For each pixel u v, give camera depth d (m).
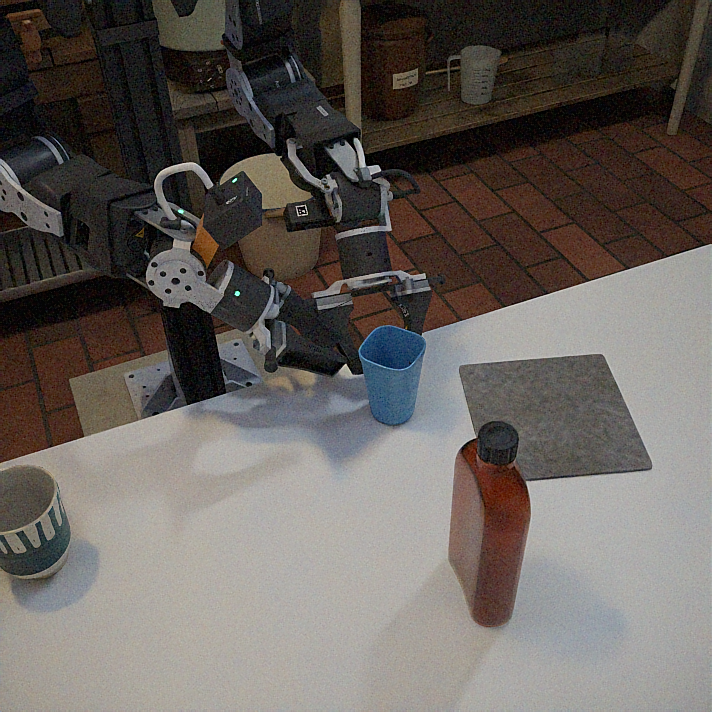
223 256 2.392
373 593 0.790
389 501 0.869
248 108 1.001
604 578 0.795
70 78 2.029
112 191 0.812
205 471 0.905
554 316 1.078
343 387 0.994
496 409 0.955
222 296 0.806
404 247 2.398
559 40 2.926
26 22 1.834
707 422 0.936
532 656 0.740
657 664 0.731
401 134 2.460
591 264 2.314
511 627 0.761
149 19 0.858
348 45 2.140
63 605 0.790
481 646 0.748
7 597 0.798
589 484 0.877
